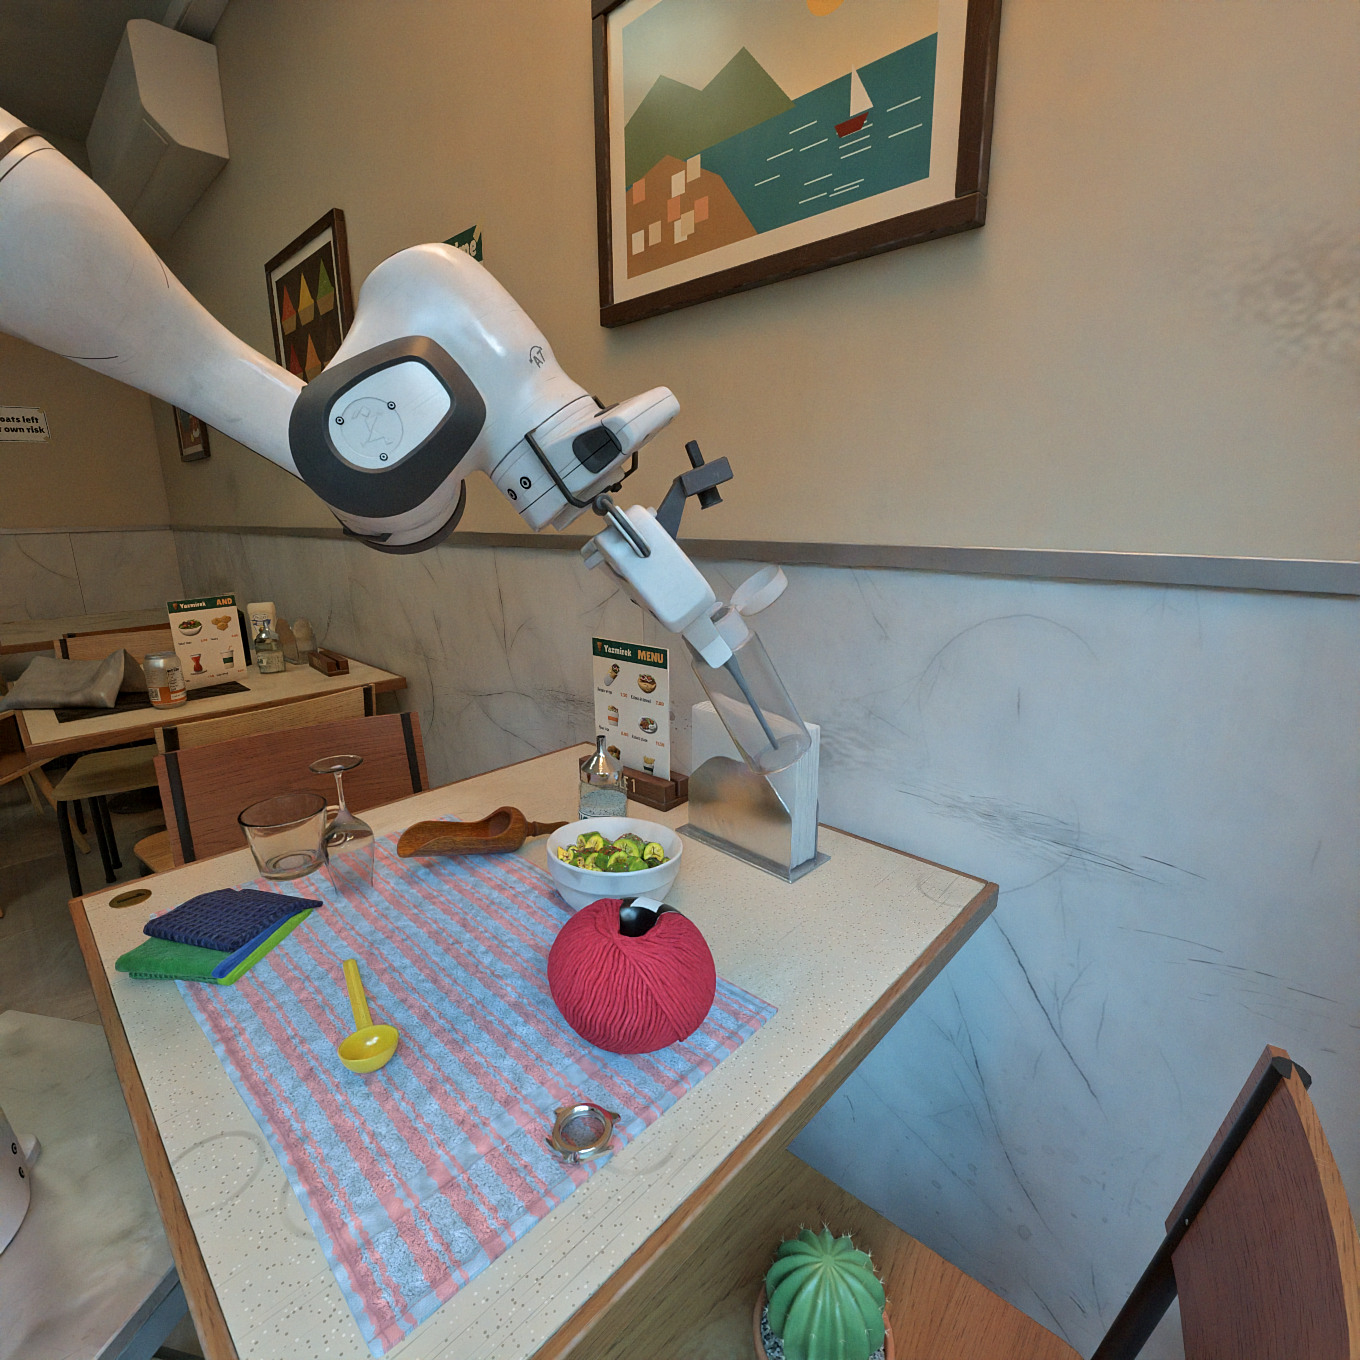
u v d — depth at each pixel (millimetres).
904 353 722
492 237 1168
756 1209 692
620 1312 354
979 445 687
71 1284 425
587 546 510
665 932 513
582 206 1007
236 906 651
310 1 1460
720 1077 491
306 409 377
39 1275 429
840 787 882
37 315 363
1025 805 722
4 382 2810
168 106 1823
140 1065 500
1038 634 683
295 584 2197
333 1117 453
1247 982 611
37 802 2636
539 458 416
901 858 801
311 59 1502
